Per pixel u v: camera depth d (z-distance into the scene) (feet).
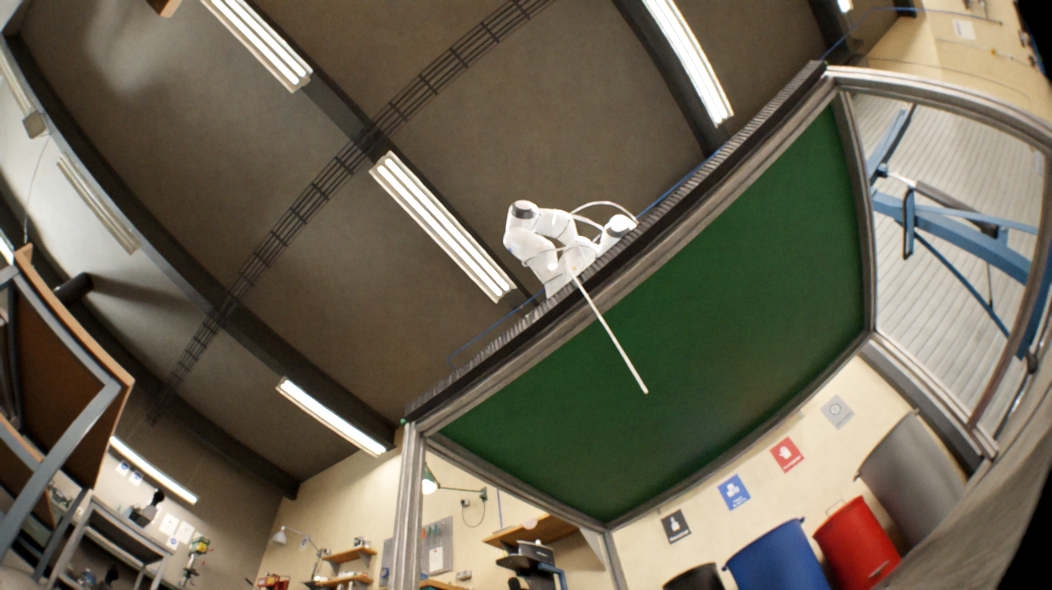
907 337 3.466
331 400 13.158
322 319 12.437
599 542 6.114
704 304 2.788
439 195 10.568
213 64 8.410
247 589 11.911
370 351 13.094
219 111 9.085
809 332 3.046
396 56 8.796
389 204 10.688
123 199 9.626
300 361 13.135
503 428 3.347
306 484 16.732
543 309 2.735
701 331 2.920
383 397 14.160
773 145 2.010
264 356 11.757
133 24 7.305
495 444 3.457
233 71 8.590
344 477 14.840
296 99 9.156
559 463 3.669
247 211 10.573
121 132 8.924
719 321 2.881
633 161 10.205
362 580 8.899
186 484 13.355
